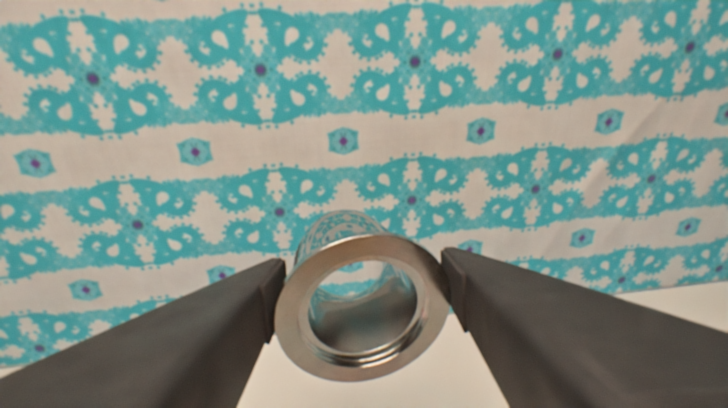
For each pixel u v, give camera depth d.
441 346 0.406
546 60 0.344
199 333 0.079
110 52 0.298
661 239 0.445
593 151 0.387
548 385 0.061
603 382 0.053
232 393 0.084
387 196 0.378
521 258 0.430
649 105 0.375
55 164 0.327
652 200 0.421
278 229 0.378
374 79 0.332
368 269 0.410
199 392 0.068
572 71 0.351
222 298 0.099
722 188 0.427
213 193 0.355
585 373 0.056
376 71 0.329
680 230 0.443
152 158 0.335
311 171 0.358
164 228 0.362
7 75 0.296
